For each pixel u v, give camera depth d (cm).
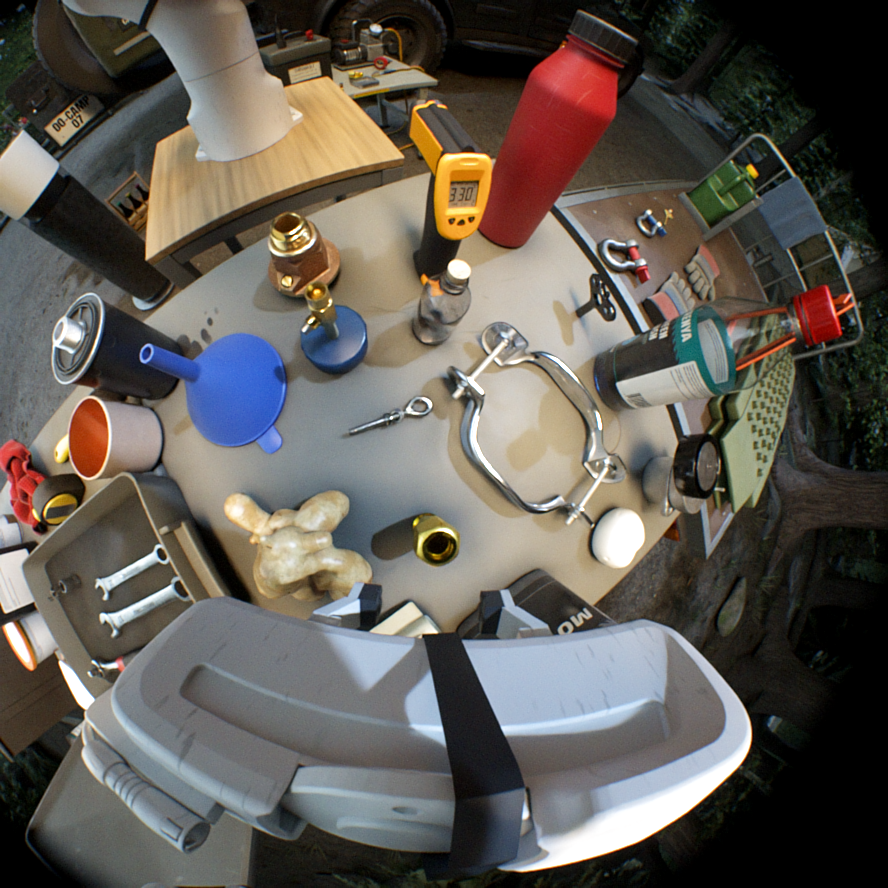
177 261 30.9
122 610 20.9
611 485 24.6
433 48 79.8
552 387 25.7
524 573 24.2
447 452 25.4
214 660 6.4
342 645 8.0
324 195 31.0
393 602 24.3
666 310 36.1
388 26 63.9
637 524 20.3
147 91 143.7
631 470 24.7
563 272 26.8
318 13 48.6
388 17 55.5
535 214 20.7
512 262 26.9
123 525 22.4
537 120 11.6
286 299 27.0
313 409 26.0
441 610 24.1
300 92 30.1
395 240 27.3
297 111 28.2
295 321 26.7
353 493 25.3
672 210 42.4
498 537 24.6
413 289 26.8
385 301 26.7
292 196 29.3
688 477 15.5
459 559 24.5
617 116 123.0
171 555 18.7
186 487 25.6
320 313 17.8
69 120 38.0
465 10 53.9
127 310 108.2
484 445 25.4
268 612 9.6
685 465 16.0
